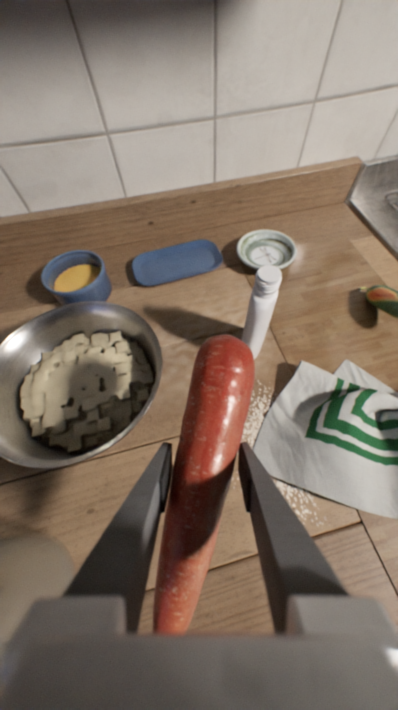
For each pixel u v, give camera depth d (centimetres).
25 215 40.0
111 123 34.2
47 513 26.6
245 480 12.6
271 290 24.1
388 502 25.5
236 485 27.3
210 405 13.6
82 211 40.4
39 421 27.4
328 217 48.9
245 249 43.4
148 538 9.8
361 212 49.5
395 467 27.0
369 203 50.6
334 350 34.7
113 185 40.2
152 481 11.6
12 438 24.6
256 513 10.9
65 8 26.7
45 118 32.4
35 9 26.4
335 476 25.3
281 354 34.8
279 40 31.9
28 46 28.0
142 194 42.3
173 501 13.1
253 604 22.8
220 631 22.1
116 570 7.6
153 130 35.8
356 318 37.2
